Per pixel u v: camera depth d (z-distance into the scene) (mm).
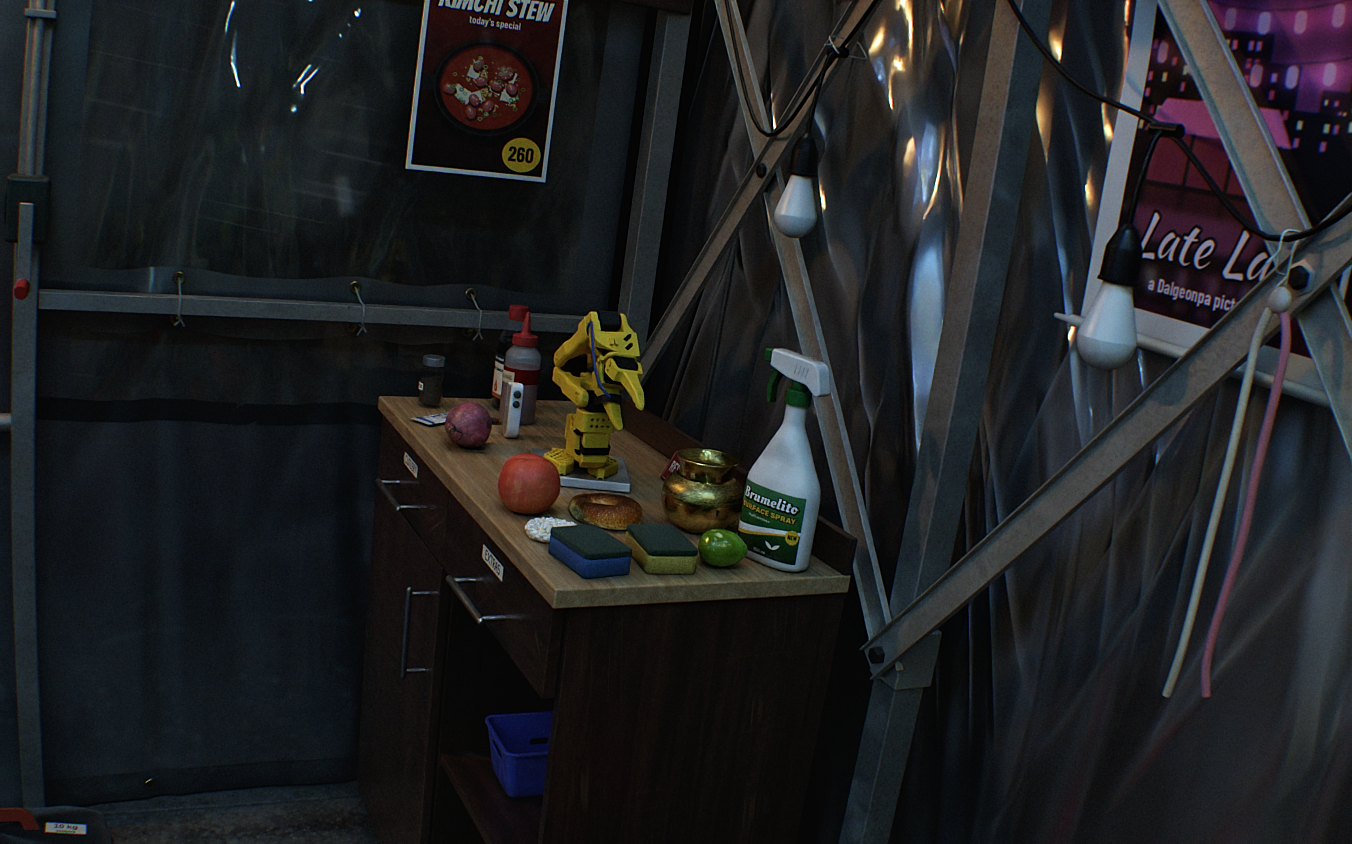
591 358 1807
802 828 2536
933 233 2074
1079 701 1745
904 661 1551
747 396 4340
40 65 1742
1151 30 1259
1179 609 1567
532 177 2108
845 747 2274
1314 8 1075
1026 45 1386
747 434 4383
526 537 1530
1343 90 1054
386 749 2100
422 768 1890
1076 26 1764
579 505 1617
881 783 1605
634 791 1509
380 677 2137
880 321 4506
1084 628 1742
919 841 2065
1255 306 1065
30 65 1758
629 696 1466
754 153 1888
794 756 1609
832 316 4406
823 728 3012
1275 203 1057
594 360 1674
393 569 2055
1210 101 1122
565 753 1448
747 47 1924
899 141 4332
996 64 1408
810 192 1667
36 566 1993
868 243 4390
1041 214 1838
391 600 2066
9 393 1910
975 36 1973
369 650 2214
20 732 2021
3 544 2002
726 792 1575
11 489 1917
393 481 2020
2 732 2080
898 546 2148
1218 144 1183
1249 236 1149
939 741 2029
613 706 1459
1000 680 1900
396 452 2046
